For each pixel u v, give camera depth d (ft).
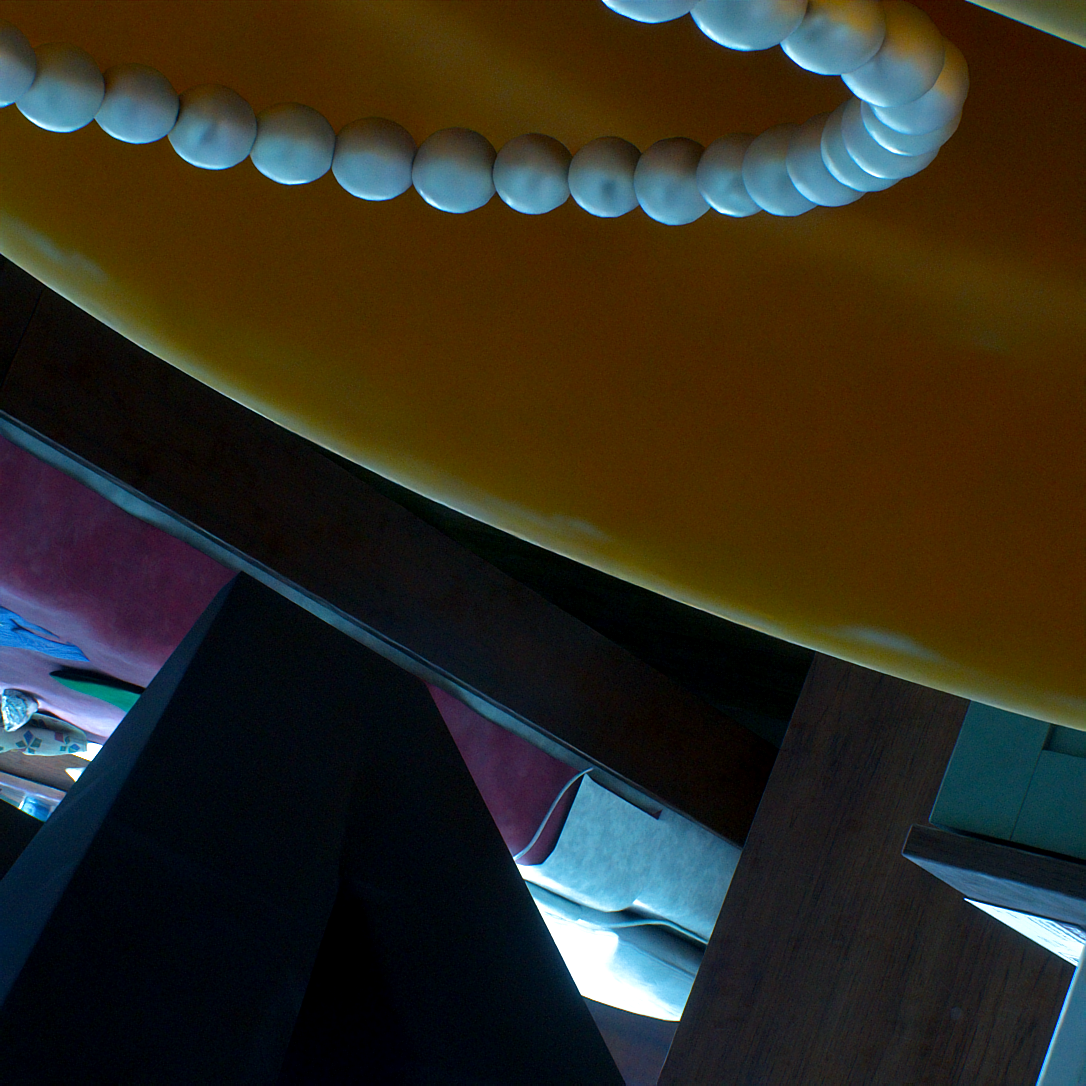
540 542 0.827
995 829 6.633
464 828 0.376
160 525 11.207
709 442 0.828
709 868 13.988
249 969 0.303
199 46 0.753
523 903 0.369
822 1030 8.948
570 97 0.810
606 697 13.088
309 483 11.589
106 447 10.817
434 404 0.812
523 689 12.676
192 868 0.313
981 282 0.818
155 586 11.191
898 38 0.478
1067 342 0.812
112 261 0.750
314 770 0.357
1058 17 0.389
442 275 0.811
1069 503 0.804
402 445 0.810
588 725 13.024
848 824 9.198
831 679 9.469
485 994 0.343
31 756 17.700
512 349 0.820
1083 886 6.397
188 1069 0.278
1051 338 0.814
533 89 0.808
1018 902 6.740
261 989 0.302
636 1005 14.617
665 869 13.744
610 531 0.824
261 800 0.339
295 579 11.604
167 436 11.024
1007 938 8.680
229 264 0.776
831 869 9.168
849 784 9.257
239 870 0.321
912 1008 8.783
